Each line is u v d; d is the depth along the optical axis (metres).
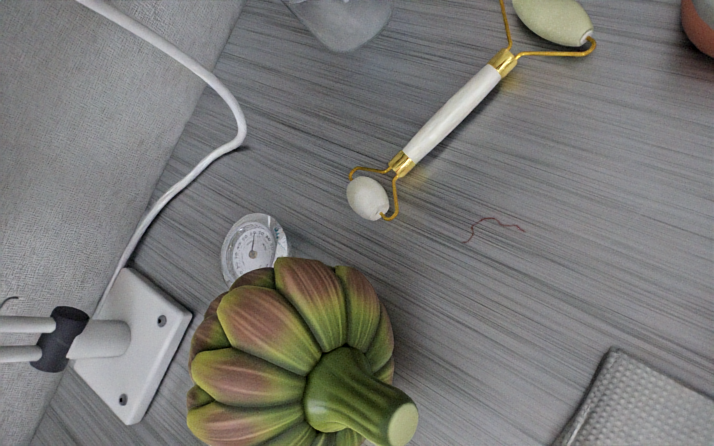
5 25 0.243
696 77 0.205
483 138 0.241
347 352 0.182
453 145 0.248
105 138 0.309
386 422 0.153
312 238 0.273
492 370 0.216
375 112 0.273
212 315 0.186
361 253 0.258
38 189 0.288
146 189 0.350
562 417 0.200
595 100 0.221
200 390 0.177
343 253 0.262
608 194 0.210
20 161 0.274
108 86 0.297
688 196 0.197
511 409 0.209
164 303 0.297
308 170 0.285
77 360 0.321
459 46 0.258
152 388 0.295
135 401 0.290
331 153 0.280
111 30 0.286
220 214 0.309
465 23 0.260
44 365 0.264
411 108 0.263
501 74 0.231
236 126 0.319
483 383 0.216
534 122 0.232
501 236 0.227
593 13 0.230
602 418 0.179
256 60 0.324
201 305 0.299
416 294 0.239
